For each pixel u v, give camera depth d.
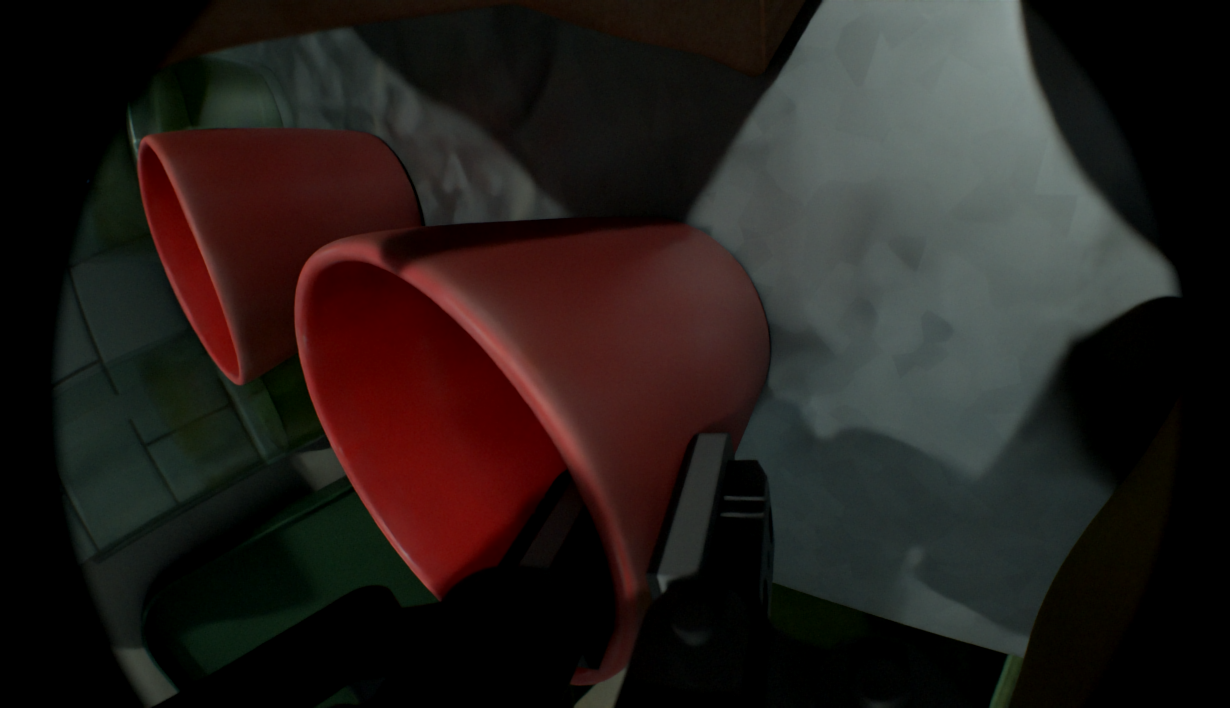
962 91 0.093
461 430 0.159
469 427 0.161
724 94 0.123
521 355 0.066
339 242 0.081
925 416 0.128
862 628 0.681
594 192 0.162
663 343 0.089
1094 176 0.084
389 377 0.141
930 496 0.137
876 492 0.147
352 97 0.220
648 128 0.140
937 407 0.125
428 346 0.145
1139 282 0.086
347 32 0.201
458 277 0.070
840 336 0.133
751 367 0.124
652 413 0.079
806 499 0.165
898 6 0.092
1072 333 0.099
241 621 0.400
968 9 0.084
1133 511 0.069
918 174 0.105
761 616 0.057
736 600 0.054
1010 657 0.426
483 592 0.062
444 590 0.137
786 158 0.121
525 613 0.061
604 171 0.156
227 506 0.404
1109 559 0.069
